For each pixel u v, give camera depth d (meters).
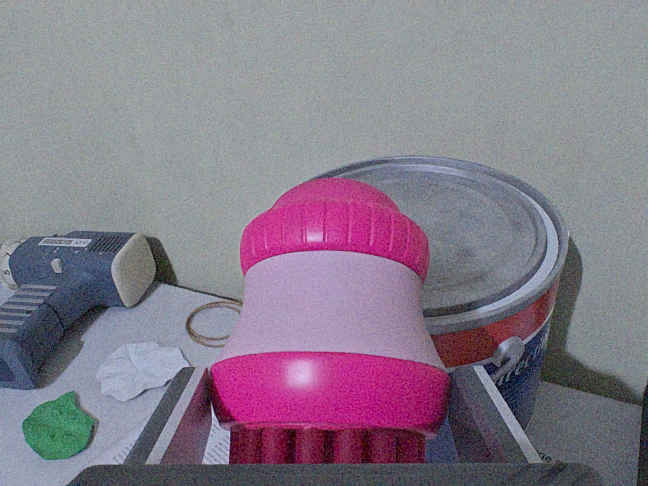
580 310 0.430
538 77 0.349
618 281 0.403
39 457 0.430
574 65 0.336
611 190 0.369
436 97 0.383
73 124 0.555
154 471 0.099
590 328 0.435
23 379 0.471
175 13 0.434
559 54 0.337
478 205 0.330
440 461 0.306
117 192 0.585
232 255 0.565
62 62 0.514
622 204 0.371
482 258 0.288
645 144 0.344
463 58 0.361
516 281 0.265
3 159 0.638
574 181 0.376
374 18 0.371
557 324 0.446
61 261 0.540
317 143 0.446
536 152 0.376
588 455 0.395
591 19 0.319
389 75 0.389
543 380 0.485
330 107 0.423
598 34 0.322
